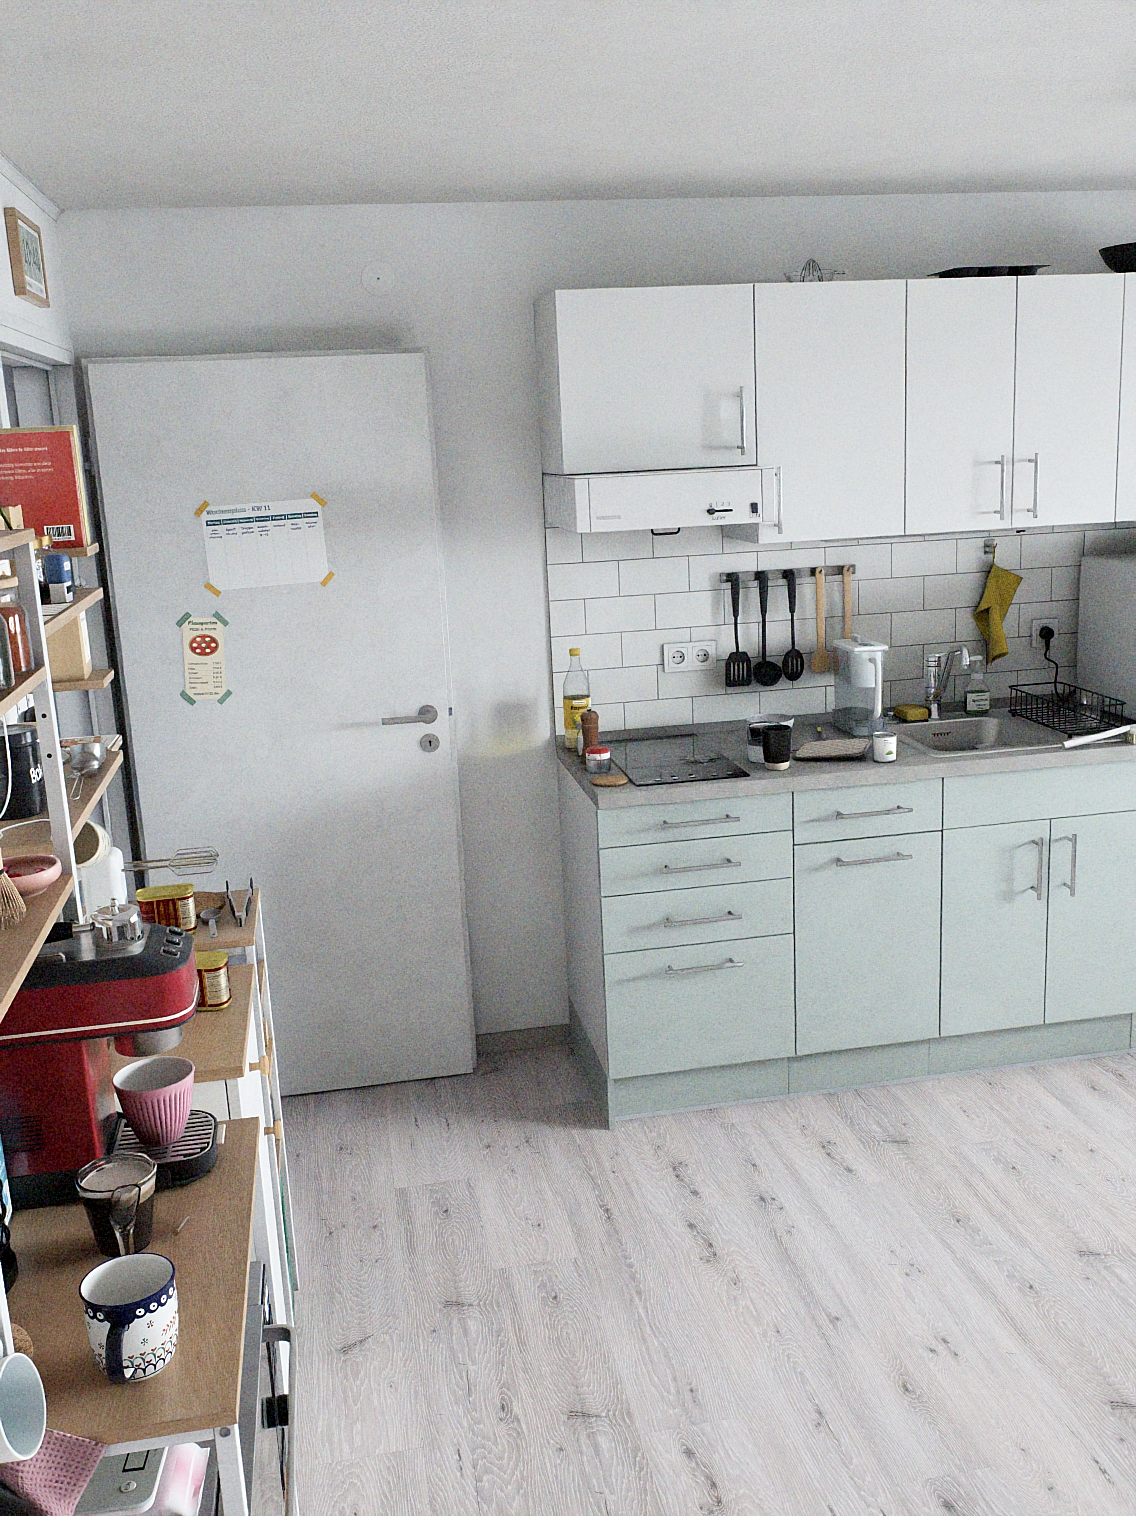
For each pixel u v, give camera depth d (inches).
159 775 142.04
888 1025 144.19
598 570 151.25
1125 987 148.49
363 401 137.92
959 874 141.98
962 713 159.70
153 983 64.54
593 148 117.15
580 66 90.78
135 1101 66.84
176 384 134.41
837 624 157.61
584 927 146.23
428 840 148.71
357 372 137.23
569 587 151.07
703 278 147.02
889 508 142.52
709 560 153.29
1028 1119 139.94
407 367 138.00
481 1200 129.82
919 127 114.90
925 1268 116.25
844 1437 97.36
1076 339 142.34
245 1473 58.30
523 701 153.19
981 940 144.07
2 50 81.19
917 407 140.79
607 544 150.83
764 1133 139.64
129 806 147.76
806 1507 91.24
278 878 146.59
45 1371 54.16
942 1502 91.12
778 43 87.53
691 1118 143.37
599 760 139.74
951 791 139.82
